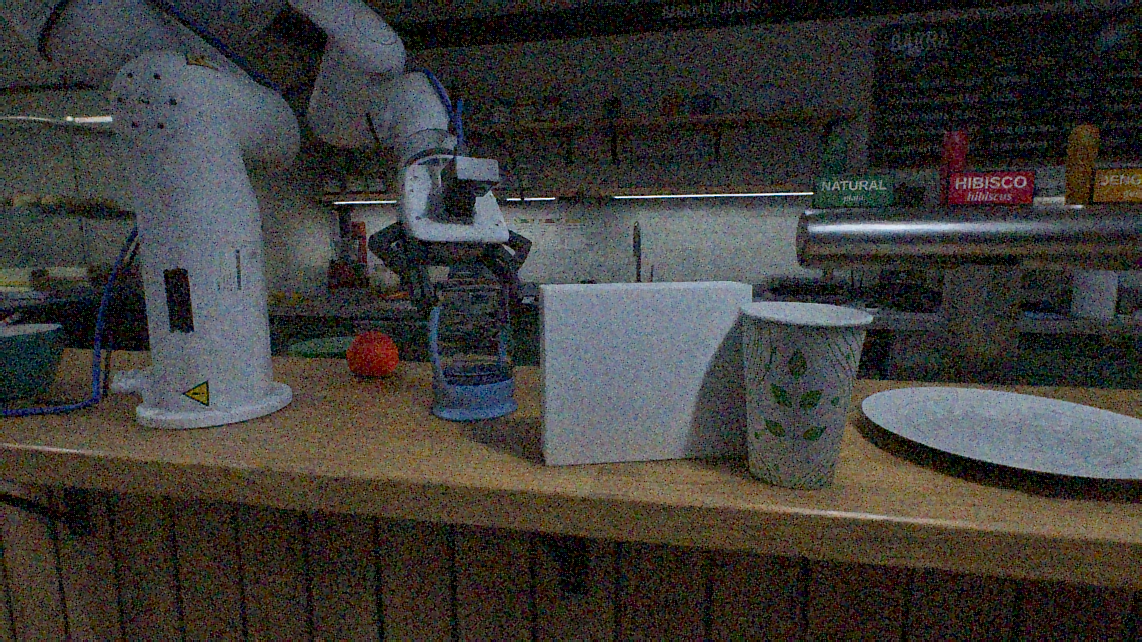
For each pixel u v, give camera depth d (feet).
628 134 9.142
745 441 1.389
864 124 8.463
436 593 2.349
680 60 8.847
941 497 1.169
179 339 1.626
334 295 8.260
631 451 1.355
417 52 9.642
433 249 1.856
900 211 2.298
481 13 9.196
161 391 1.666
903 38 8.187
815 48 8.460
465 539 2.290
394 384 2.075
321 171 9.999
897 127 8.348
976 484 1.227
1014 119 8.050
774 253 8.914
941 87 8.173
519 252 1.968
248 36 2.069
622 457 1.354
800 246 2.423
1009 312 2.222
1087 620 1.879
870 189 2.357
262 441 1.516
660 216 9.180
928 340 6.800
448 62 9.560
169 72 1.517
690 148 8.985
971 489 1.203
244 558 2.516
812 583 2.040
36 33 1.575
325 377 2.184
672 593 2.148
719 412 1.370
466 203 1.852
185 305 1.615
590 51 9.091
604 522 1.205
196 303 1.622
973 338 2.259
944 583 1.952
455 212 1.852
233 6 1.864
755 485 1.231
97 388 1.785
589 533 1.214
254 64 8.416
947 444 1.336
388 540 2.361
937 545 1.080
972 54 8.048
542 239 9.600
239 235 1.681
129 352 2.679
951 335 2.325
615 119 8.403
